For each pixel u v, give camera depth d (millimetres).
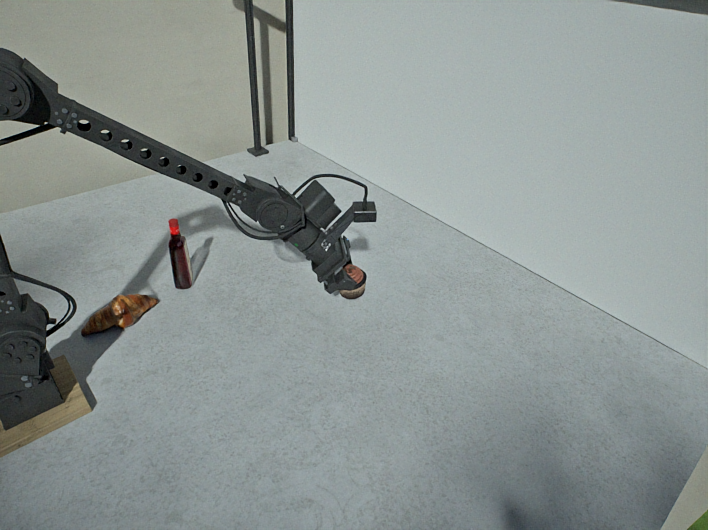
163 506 704
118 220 1325
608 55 925
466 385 923
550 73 1022
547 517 725
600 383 948
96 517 686
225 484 737
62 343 949
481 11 1090
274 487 737
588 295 1146
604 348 1029
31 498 702
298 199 857
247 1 1441
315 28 1540
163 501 710
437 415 863
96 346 948
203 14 1514
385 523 703
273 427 823
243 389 884
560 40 982
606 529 715
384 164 1526
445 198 1381
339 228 862
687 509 1282
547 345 1026
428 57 1247
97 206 1379
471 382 930
